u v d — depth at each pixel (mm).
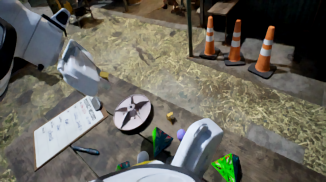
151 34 3268
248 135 1462
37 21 328
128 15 4294
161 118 689
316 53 2032
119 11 4672
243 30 2724
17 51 317
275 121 1517
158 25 3511
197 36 2877
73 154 645
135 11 4416
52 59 360
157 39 3073
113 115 752
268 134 1436
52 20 354
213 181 491
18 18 306
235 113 1654
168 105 732
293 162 488
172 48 2750
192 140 203
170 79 2204
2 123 2204
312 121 1454
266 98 1711
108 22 4215
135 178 104
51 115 828
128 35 3435
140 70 2476
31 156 675
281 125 1480
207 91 1931
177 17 3611
